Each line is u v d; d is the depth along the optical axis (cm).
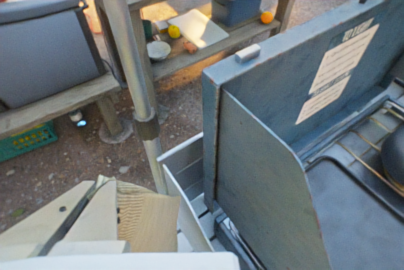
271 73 32.9
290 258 29.8
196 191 56.1
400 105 67.0
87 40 121.6
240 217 37.8
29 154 155.8
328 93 50.5
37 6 102.1
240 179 31.4
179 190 35.4
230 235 46.7
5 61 108.4
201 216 58.7
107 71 142.6
